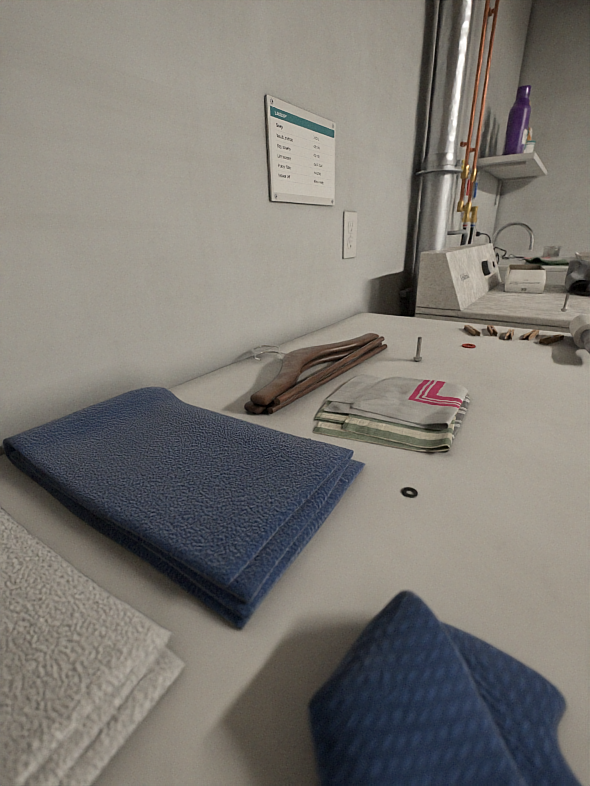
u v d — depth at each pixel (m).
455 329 0.901
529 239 2.516
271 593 0.252
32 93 0.384
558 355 0.699
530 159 1.725
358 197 0.976
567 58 2.130
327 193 0.843
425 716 0.159
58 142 0.411
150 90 0.481
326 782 0.151
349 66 0.824
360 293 1.102
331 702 0.165
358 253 1.040
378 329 0.922
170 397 0.510
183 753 0.175
